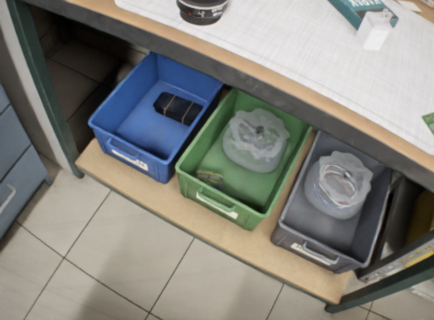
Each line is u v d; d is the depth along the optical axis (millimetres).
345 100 410
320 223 1111
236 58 426
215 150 1201
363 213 1119
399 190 1215
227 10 468
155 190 1109
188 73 1231
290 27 466
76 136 1319
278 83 414
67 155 1090
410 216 1166
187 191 1062
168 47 443
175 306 1060
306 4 503
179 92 1306
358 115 406
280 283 1134
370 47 463
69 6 463
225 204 994
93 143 1165
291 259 1047
